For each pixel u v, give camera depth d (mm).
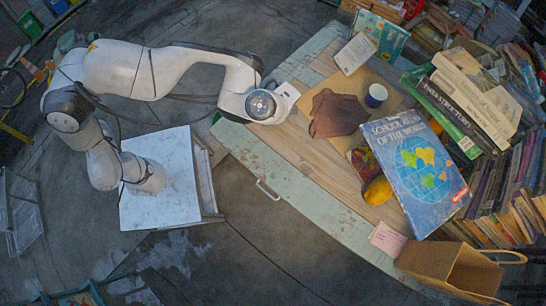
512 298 518
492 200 309
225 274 884
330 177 654
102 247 873
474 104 306
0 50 1666
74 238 860
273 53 1729
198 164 1079
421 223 313
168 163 829
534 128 327
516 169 290
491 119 275
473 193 403
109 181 448
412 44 926
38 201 898
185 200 748
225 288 839
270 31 1889
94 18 2332
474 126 317
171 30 1960
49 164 1130
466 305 626
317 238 998
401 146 428
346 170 665
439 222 312
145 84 328
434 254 361
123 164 534
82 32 2156
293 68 903
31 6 1968
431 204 338
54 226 866
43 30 2222
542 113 394
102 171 439
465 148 351
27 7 1899
